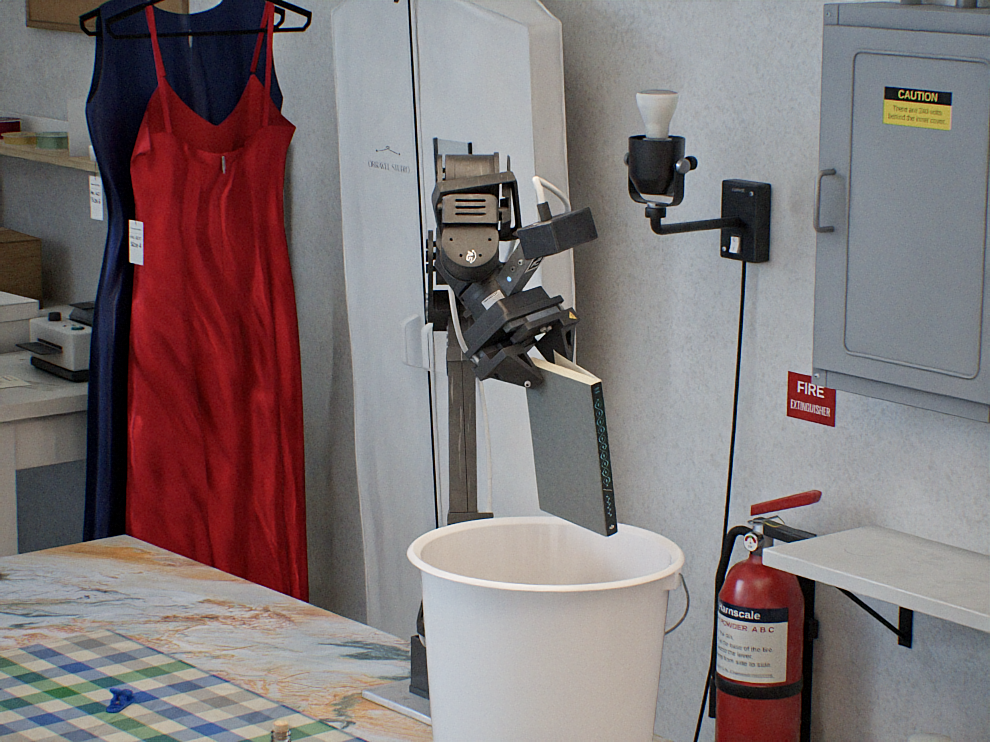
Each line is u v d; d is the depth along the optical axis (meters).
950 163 3.359
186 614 3.243
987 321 3.340
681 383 4.020
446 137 4.069
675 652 4.106
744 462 3.927
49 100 5.523
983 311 3.343
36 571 3.437
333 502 4.834
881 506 3.709
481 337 2.526
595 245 4.146
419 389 4.270
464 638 2.478
